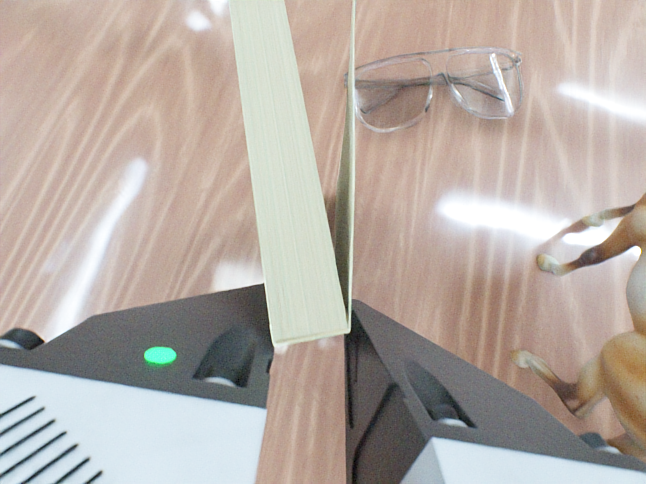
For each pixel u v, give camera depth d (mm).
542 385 207
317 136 261
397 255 232
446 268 229
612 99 271
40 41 291
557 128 263
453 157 255
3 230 238
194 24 296
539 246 234
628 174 250
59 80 278
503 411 56
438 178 250
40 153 257
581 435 55
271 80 75
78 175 251
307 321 59
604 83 276
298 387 207
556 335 216
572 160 254
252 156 69
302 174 68
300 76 279
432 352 76
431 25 295
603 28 294
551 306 221
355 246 234
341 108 269
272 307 60
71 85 276
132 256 232
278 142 70
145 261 231
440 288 225
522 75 278
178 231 238
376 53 286
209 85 276
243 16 80
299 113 72
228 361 55
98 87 276
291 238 63
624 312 220
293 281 61
